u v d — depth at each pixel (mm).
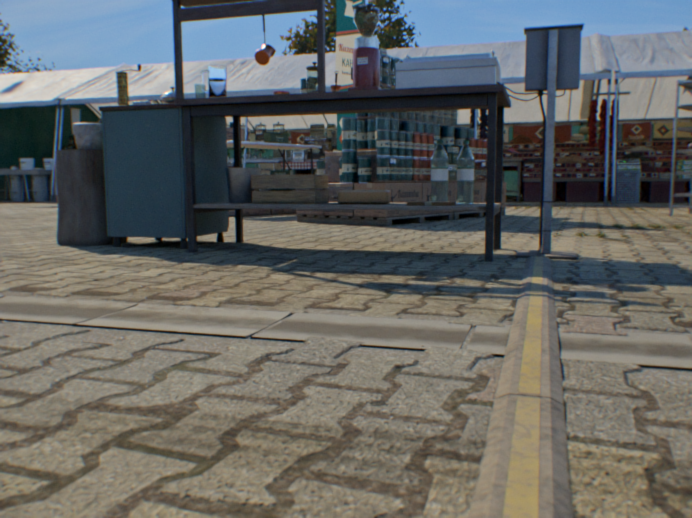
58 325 1688
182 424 980
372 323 1687
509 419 961
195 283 2354
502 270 2662
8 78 15352
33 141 14687
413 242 3879
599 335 1541
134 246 3730
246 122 11424
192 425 975
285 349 1416
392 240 4010
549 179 3092
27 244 3862
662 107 13388
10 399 1097
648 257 3075
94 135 3771
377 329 1624
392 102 2986
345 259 3040
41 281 2428
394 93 2945
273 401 1085
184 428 964
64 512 721
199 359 1342
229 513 719
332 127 13444
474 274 2538
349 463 842
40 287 2284
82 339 1536
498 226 3446
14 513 718
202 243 3897
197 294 2111
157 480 799
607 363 1297
